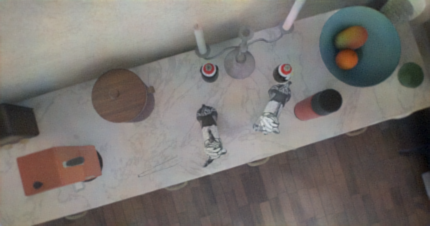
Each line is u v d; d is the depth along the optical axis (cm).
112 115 83.4
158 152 99.4
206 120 86.0
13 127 86.0
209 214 182.6
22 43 67.2
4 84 86.9
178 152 99.4
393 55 94.9
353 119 100.4
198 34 62.0
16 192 98.1
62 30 67.2
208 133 79.5
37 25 61.9
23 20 58.5
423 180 170.9
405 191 183.9
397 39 93.9
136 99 83.8
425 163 171.8
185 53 102.2
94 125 100.1
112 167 98.9
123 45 85.9
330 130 100.1
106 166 98.9
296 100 100.9
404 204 183.2
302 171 184.9
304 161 185.5
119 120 83.6
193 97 101.0
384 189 184.0
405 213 182.7
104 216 182.4
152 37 86.5
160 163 99.1
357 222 182.3
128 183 98.5
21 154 99.2
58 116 100.3
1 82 84.8
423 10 149.3
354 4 109.4
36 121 98.9
